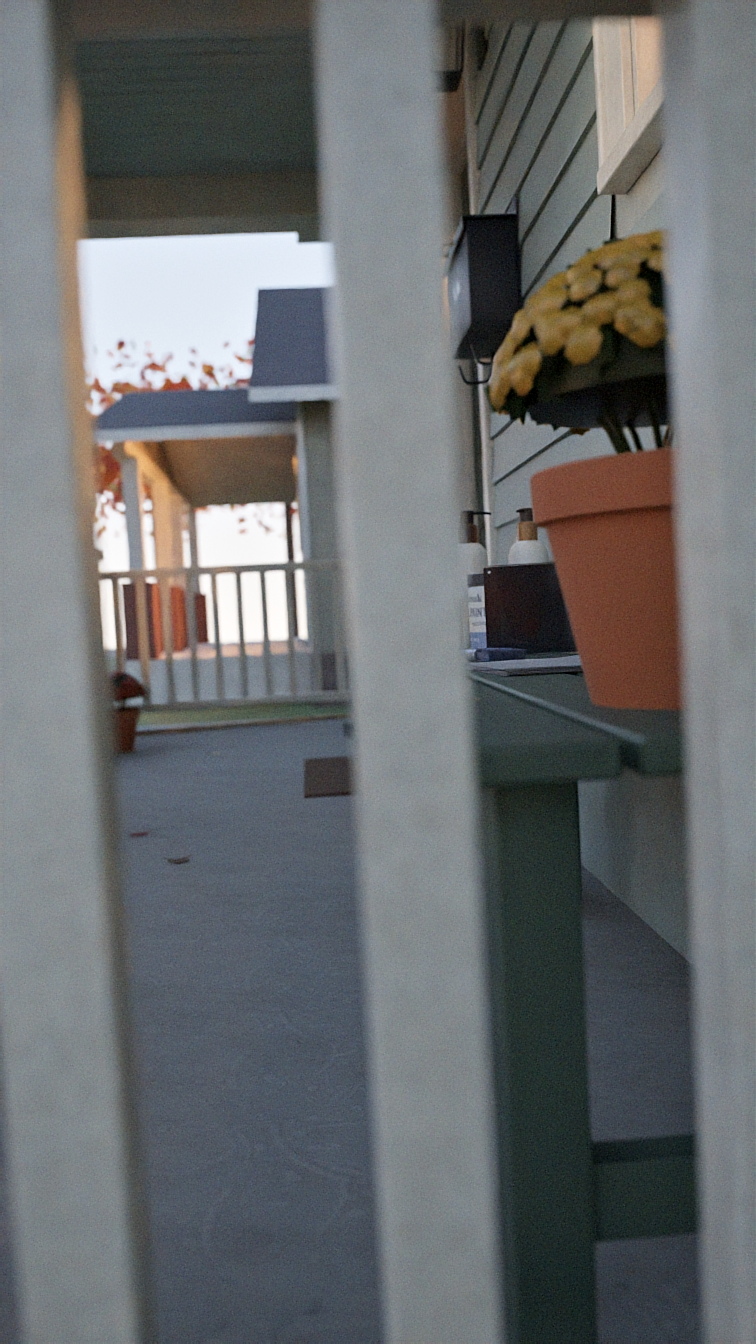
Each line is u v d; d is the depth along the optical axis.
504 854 0.614
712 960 0.354
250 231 5.001
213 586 4.993
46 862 0.322
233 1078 1.176
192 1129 1.062
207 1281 0.814
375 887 0.329
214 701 5.010
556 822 0.615
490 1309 0.338
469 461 3.740
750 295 0.326
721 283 0.325
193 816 2.763
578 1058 0.624
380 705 0.326
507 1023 0.620
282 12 0.356
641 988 1.381
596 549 0.699
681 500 0.359
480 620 1.660
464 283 2.310
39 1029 0.325
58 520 0.317
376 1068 0.333
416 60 0.316
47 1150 0.327
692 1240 0.833
